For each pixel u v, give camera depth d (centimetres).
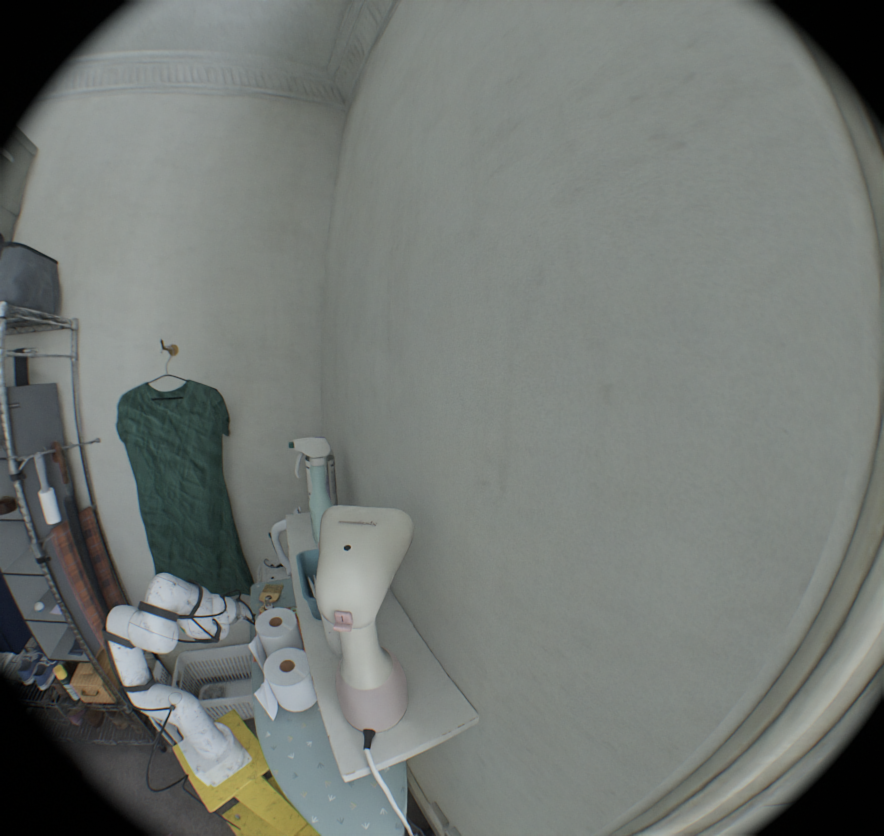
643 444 14.2
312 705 48.7
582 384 17.6
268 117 87.8
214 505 97.6
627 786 10.6
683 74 7.9
